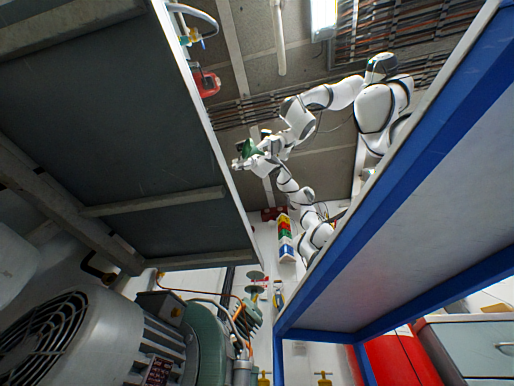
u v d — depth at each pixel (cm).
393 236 33.1
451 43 128.2
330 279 37.2
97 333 27.1
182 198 41.7
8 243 21.5
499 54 13.9
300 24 124.2
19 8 24.3
